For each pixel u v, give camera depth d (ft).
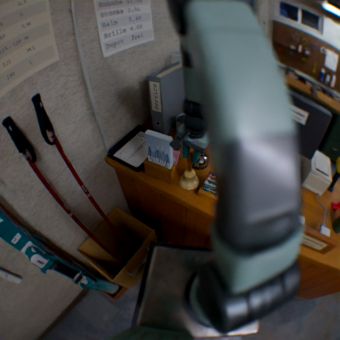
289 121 0.386
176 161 2.632
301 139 1.694
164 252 1.195
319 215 1.839
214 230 0.580
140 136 3.126
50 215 2.255
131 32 2.153
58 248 2.563
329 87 5.482
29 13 0.856
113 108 2.640
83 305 3.484
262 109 0.393
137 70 2.690
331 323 1.653
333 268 1.249
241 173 0.409
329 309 2.115
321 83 5.715
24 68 1.200
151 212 3.542
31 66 1.261
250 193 0.408
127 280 3.077
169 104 2.839
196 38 0.420
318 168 1.936
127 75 2.565
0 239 1.459
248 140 0.402
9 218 1.293
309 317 2.303
